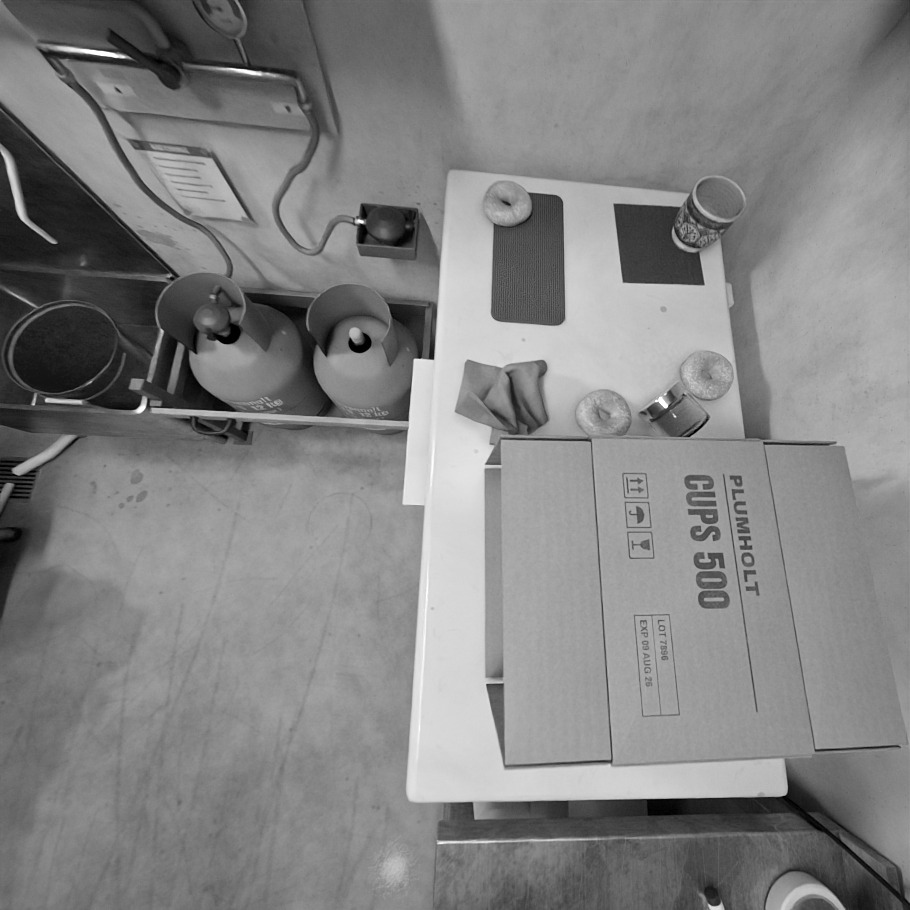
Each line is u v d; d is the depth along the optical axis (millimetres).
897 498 502
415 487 604
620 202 737
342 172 773
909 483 490
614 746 347
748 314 779
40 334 1088
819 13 523
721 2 516
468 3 525
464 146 714
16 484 1330
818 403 618
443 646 540
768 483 416
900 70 524
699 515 402
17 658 1210
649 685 361
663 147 705
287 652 1276
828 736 365
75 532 1303
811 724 366
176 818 1155
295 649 1280
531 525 385
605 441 411
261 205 856
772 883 510
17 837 1115
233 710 1227
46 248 986
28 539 1286
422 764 507
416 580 1359
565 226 714
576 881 492
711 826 531
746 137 683
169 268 1070
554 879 491
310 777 1205
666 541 393
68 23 543
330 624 1305
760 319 747
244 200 845
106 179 805
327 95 622
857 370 560
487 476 595
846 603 394
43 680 1203
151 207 871
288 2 514
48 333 1103
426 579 559
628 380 655
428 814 1209
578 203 728
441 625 546
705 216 640
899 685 489
